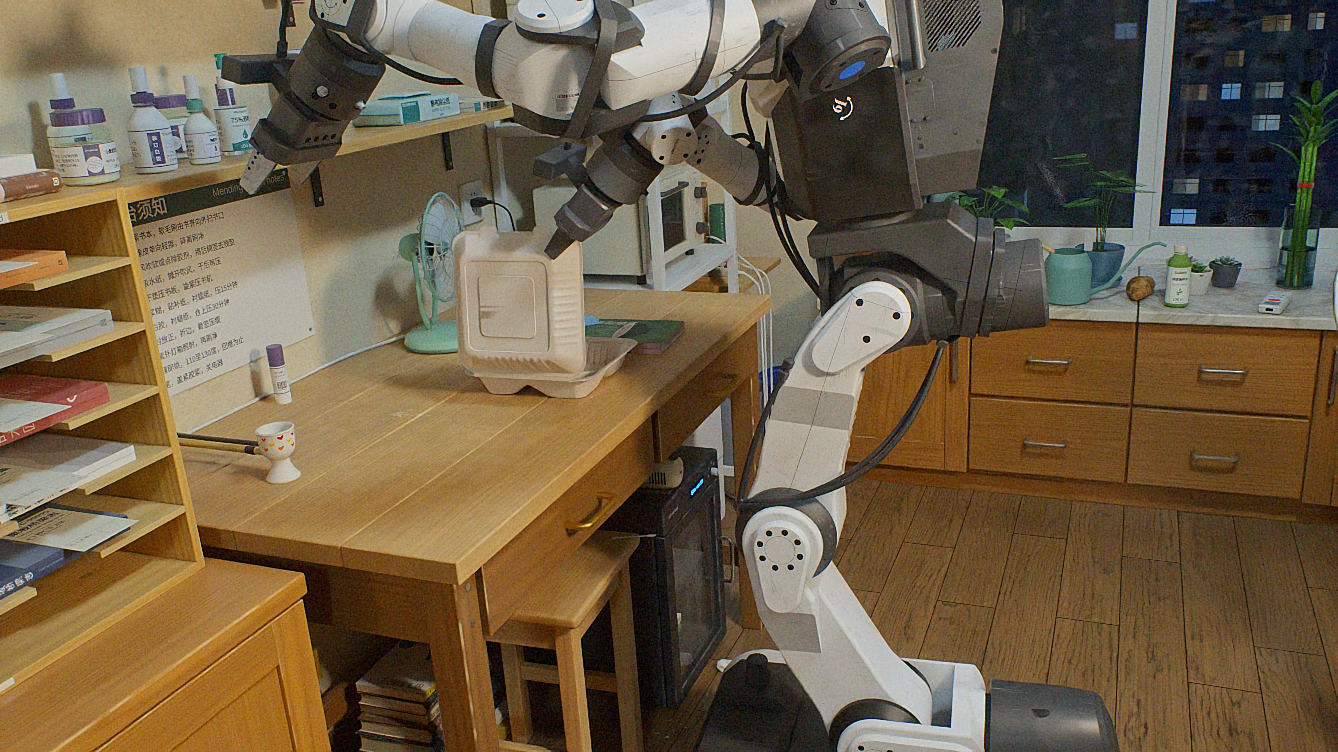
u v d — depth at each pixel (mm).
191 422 1718
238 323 1789
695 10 1081
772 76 1154
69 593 1267
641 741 2067
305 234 1929
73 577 1305
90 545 1166
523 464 1497
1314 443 2656
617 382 1802
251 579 1296
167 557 1339
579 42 1040
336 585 1371
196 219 1695
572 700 1769
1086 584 2560
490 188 2477
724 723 1841
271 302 1855
